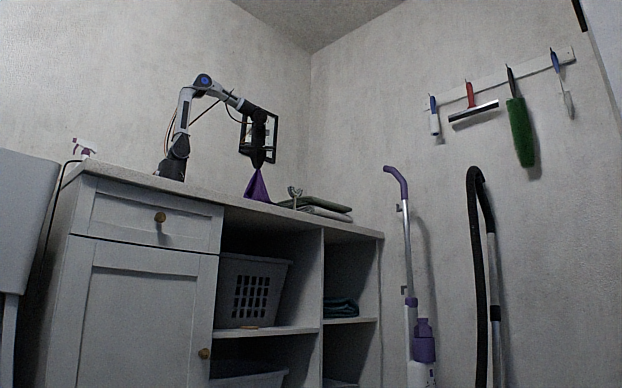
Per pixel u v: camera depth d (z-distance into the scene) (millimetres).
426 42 2134
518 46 1744
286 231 1730
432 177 1865
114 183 1011
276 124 2364
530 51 1696
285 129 2448
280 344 1615
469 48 1928
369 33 2485
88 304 890
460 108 1868
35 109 1367
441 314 1639
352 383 1791
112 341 909
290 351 1565
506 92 1725
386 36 2368
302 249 1688
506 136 1669
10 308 769
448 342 1580
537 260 1439
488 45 1856
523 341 1384
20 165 836
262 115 1470
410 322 1407
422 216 1842
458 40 1988
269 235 1834
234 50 2269
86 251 912
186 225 1158
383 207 2014
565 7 1630
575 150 1454
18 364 1054
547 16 1680
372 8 2406
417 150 1970
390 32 2354
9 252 784
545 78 1615
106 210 984
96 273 924
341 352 1887
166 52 1899
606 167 1359
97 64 1604
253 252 1922
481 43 1887
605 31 926
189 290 1112
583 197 1388
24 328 1071
